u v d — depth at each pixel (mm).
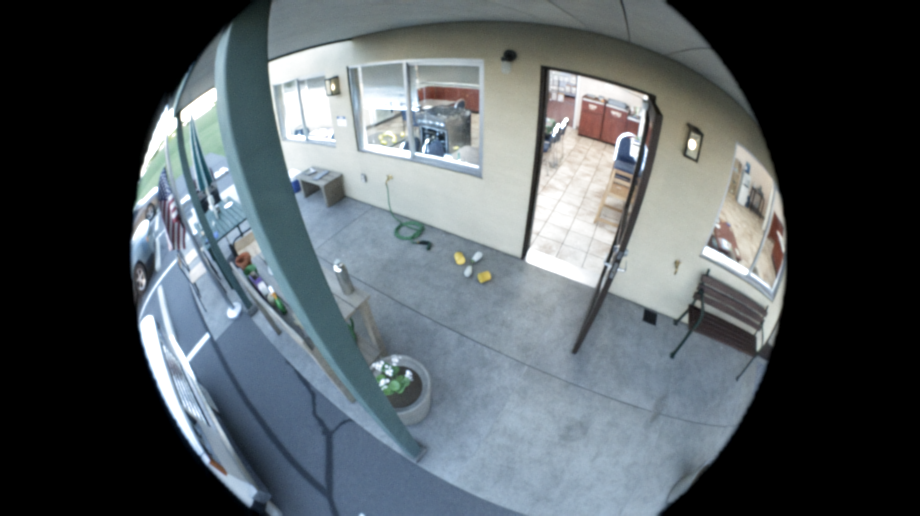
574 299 2911
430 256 3443
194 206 1775
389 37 2465
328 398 2126
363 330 2678
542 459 1743
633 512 1108
